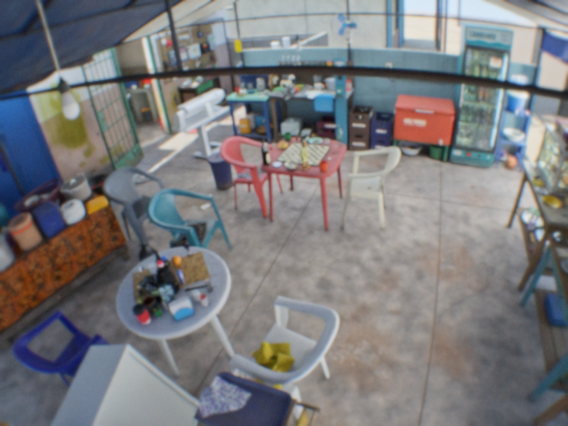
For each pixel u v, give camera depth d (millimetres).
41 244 2648
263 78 5309
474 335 2331
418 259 3101
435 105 4300
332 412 2014
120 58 7516
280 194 4268
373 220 3662
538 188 2478
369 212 3788
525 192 3795
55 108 3949
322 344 1623
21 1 1360
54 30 2098
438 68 4424
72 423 1290
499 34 3277
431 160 4659
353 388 2143
